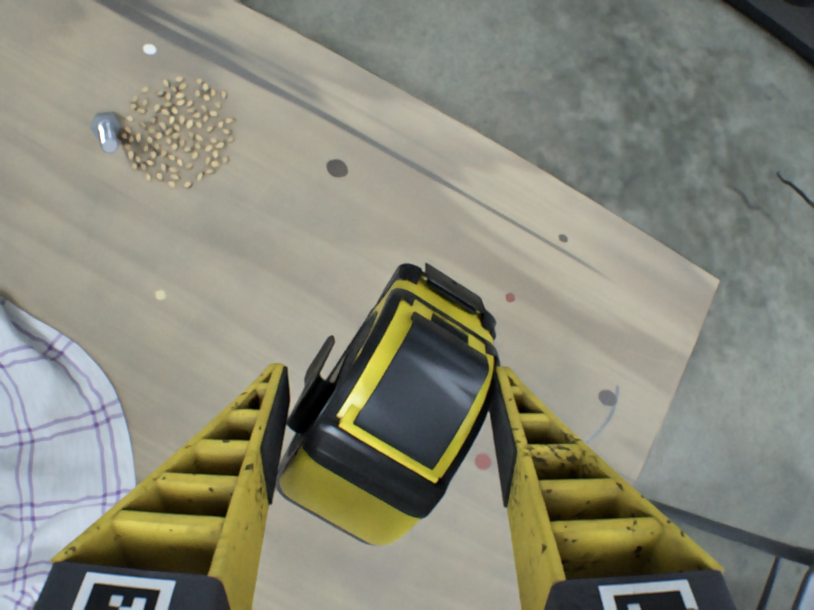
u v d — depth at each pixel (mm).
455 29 1239
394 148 394
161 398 349
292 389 361
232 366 358
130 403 346
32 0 376
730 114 1306
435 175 394
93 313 351
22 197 355
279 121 386
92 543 117
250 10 396
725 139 1293
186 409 350
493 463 370
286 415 181
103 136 339
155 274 360
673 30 1321
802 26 1292
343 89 395
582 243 401
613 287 400
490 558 361
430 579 354
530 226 398
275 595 340
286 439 356
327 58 397
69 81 371
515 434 153
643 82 1284
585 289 396
